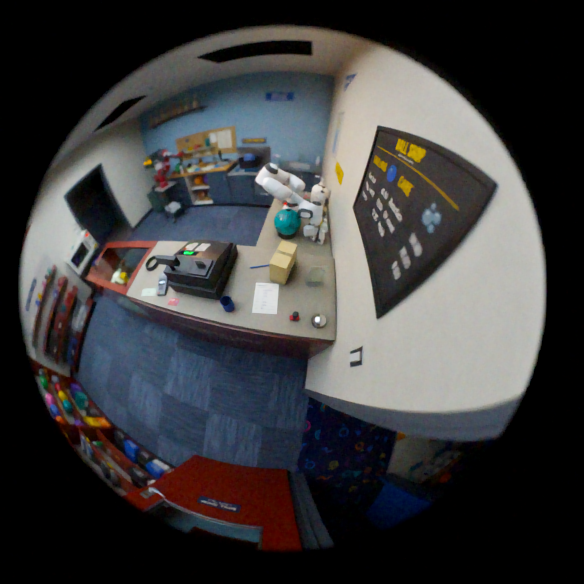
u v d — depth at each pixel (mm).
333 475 885
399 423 210
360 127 576
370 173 548
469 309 141
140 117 1083
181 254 862
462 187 123
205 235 2600
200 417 1229
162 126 1585
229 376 1515
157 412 1145
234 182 2561
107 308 1731
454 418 86
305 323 886
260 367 1591
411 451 871
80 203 1434
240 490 523
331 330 868
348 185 907
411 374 254
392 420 236
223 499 357
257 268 1066
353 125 682
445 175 158
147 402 1179
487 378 63
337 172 1219
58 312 726
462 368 125
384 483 574
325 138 2046
